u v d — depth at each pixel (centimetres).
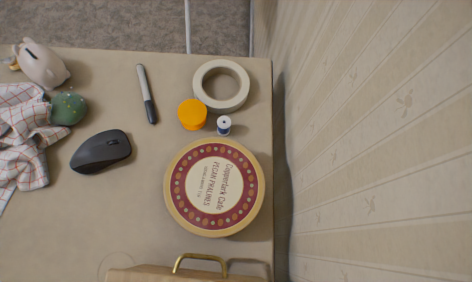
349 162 28.0
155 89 55.9
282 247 54.4
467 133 14.7
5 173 46.8
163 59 58.5
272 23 82.4
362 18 26.9
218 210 41.5
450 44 16.1
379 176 22.6
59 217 47.0
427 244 17.0
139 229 46.6
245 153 44.7
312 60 42.0
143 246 45.7
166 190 42.4
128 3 156.9
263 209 48.2
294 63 53.1
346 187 28.4
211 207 41.7
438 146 16.6
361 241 24.8
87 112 53.9
